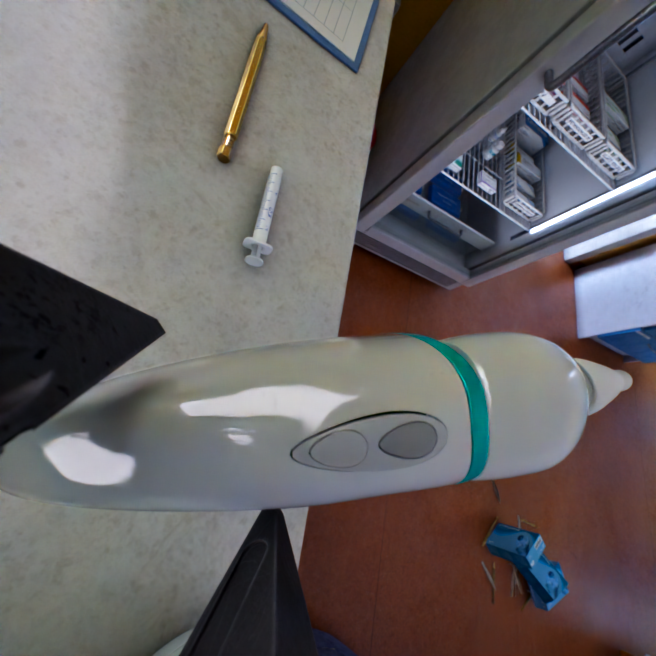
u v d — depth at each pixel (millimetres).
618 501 2031
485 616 1389
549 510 1710
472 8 965
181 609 194
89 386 54
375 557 1203
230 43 282
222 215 250
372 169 1239
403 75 1248
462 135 841
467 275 1446
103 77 228
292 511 234
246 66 279
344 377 75
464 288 1712
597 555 1830
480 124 807
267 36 302
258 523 103
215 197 250
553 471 1785
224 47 278
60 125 210
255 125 278
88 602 176
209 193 248
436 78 1026
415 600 1248
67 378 50
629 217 998
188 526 203
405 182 1012
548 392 79
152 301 216
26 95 205
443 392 74
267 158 278
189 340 223
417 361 80
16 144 197
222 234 247
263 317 251
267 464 68
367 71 358
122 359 66
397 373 77
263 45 287
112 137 223
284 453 68
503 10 835
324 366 78
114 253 211
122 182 221
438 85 1003
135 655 181
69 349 54
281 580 85
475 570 1409
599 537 1870
